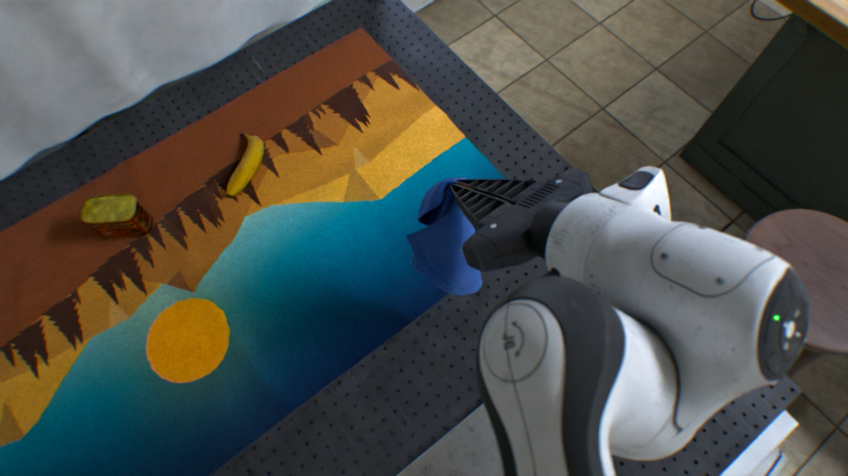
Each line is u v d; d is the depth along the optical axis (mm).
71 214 1126
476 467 917
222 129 1211
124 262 1080
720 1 2354
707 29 2290
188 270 1061
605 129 2086
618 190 464
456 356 1003
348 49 1303
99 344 1008
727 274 341
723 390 346
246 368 987
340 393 978
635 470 922
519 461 316
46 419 960
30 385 978
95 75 1135
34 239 1104
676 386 360
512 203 560
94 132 1214
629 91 2160
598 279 417
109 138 1207
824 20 1117
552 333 317
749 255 346
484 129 1210
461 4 2358
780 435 946
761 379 336
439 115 1215
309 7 1353
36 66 1047
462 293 854
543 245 486
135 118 1229
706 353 349
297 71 1277
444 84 1262
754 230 1219
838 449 1612
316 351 1006
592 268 419
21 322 1031
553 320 321
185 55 1233
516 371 323
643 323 411
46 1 968
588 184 547
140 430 950
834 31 1114
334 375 987
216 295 1044
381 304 1042
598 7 2345
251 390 974
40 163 1183
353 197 1137
